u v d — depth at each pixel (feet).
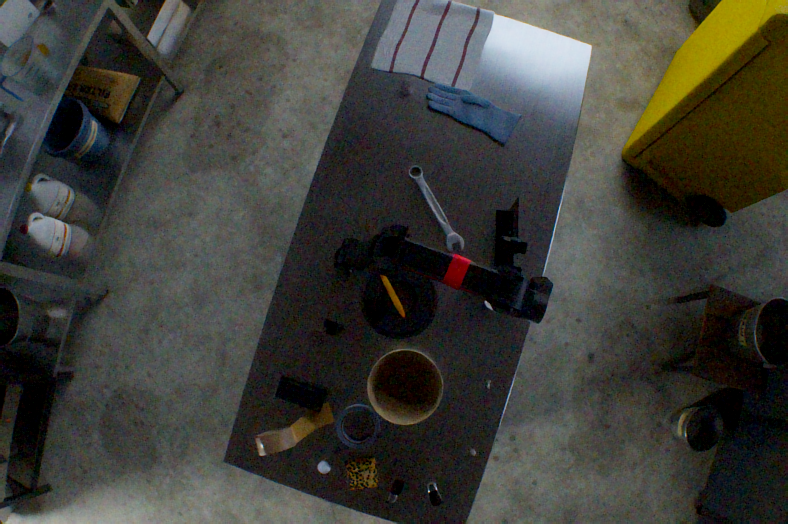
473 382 4.424
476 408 4.390
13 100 4.946
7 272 5.045
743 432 6.225
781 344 5.545
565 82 4.819
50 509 6.973
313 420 4.407
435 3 4.961
